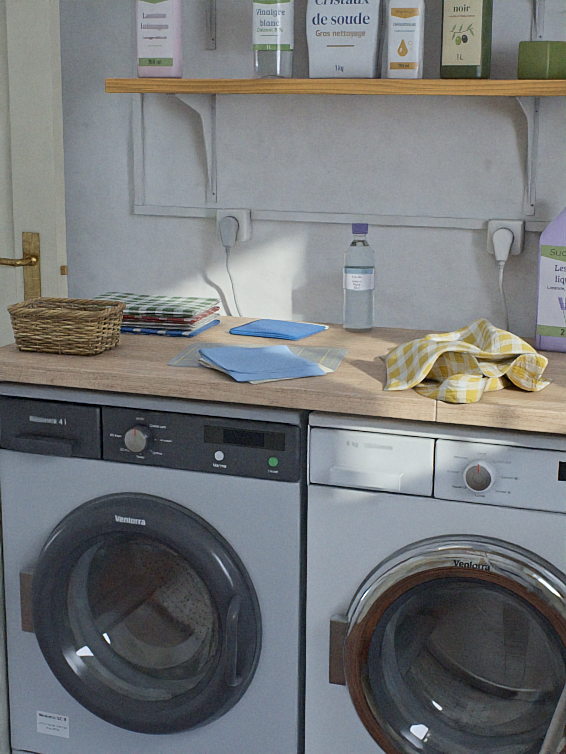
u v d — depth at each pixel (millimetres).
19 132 2763
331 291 2761
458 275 2657
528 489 2089
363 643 2201
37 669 2508
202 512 2312
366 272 2607
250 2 2698
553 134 2535
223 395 2188
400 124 2638
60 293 2814
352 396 2107
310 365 2258
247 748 2376
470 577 2114
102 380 2265
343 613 2254
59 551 2379
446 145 2613
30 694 2526
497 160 2583
